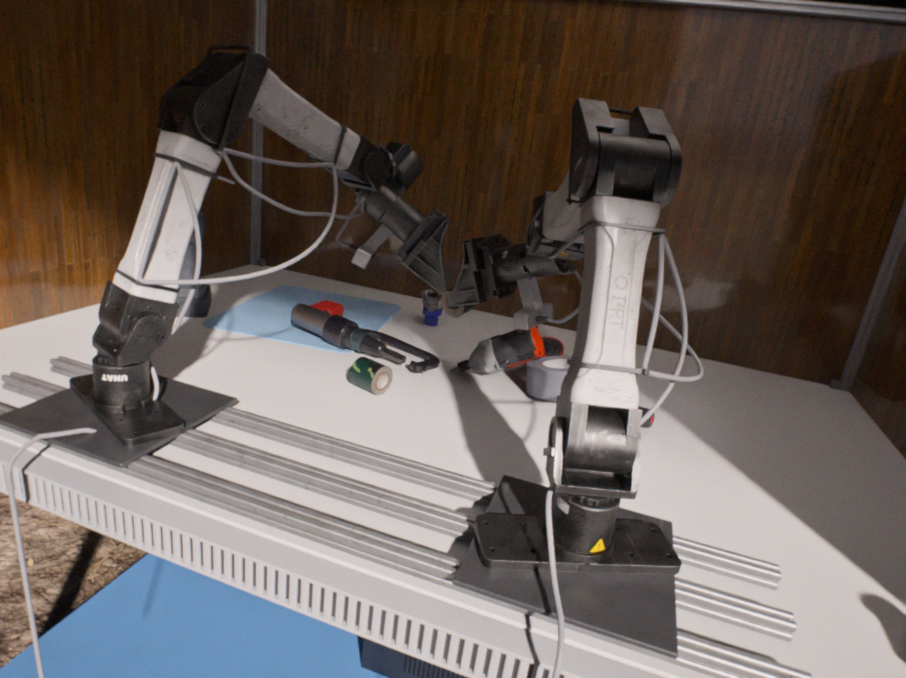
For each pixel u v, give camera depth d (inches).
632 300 21.39
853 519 29.40
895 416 39.48
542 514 24.94
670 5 45.05
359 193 36.91
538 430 34.57
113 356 26.79
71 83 39.44
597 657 19.54
